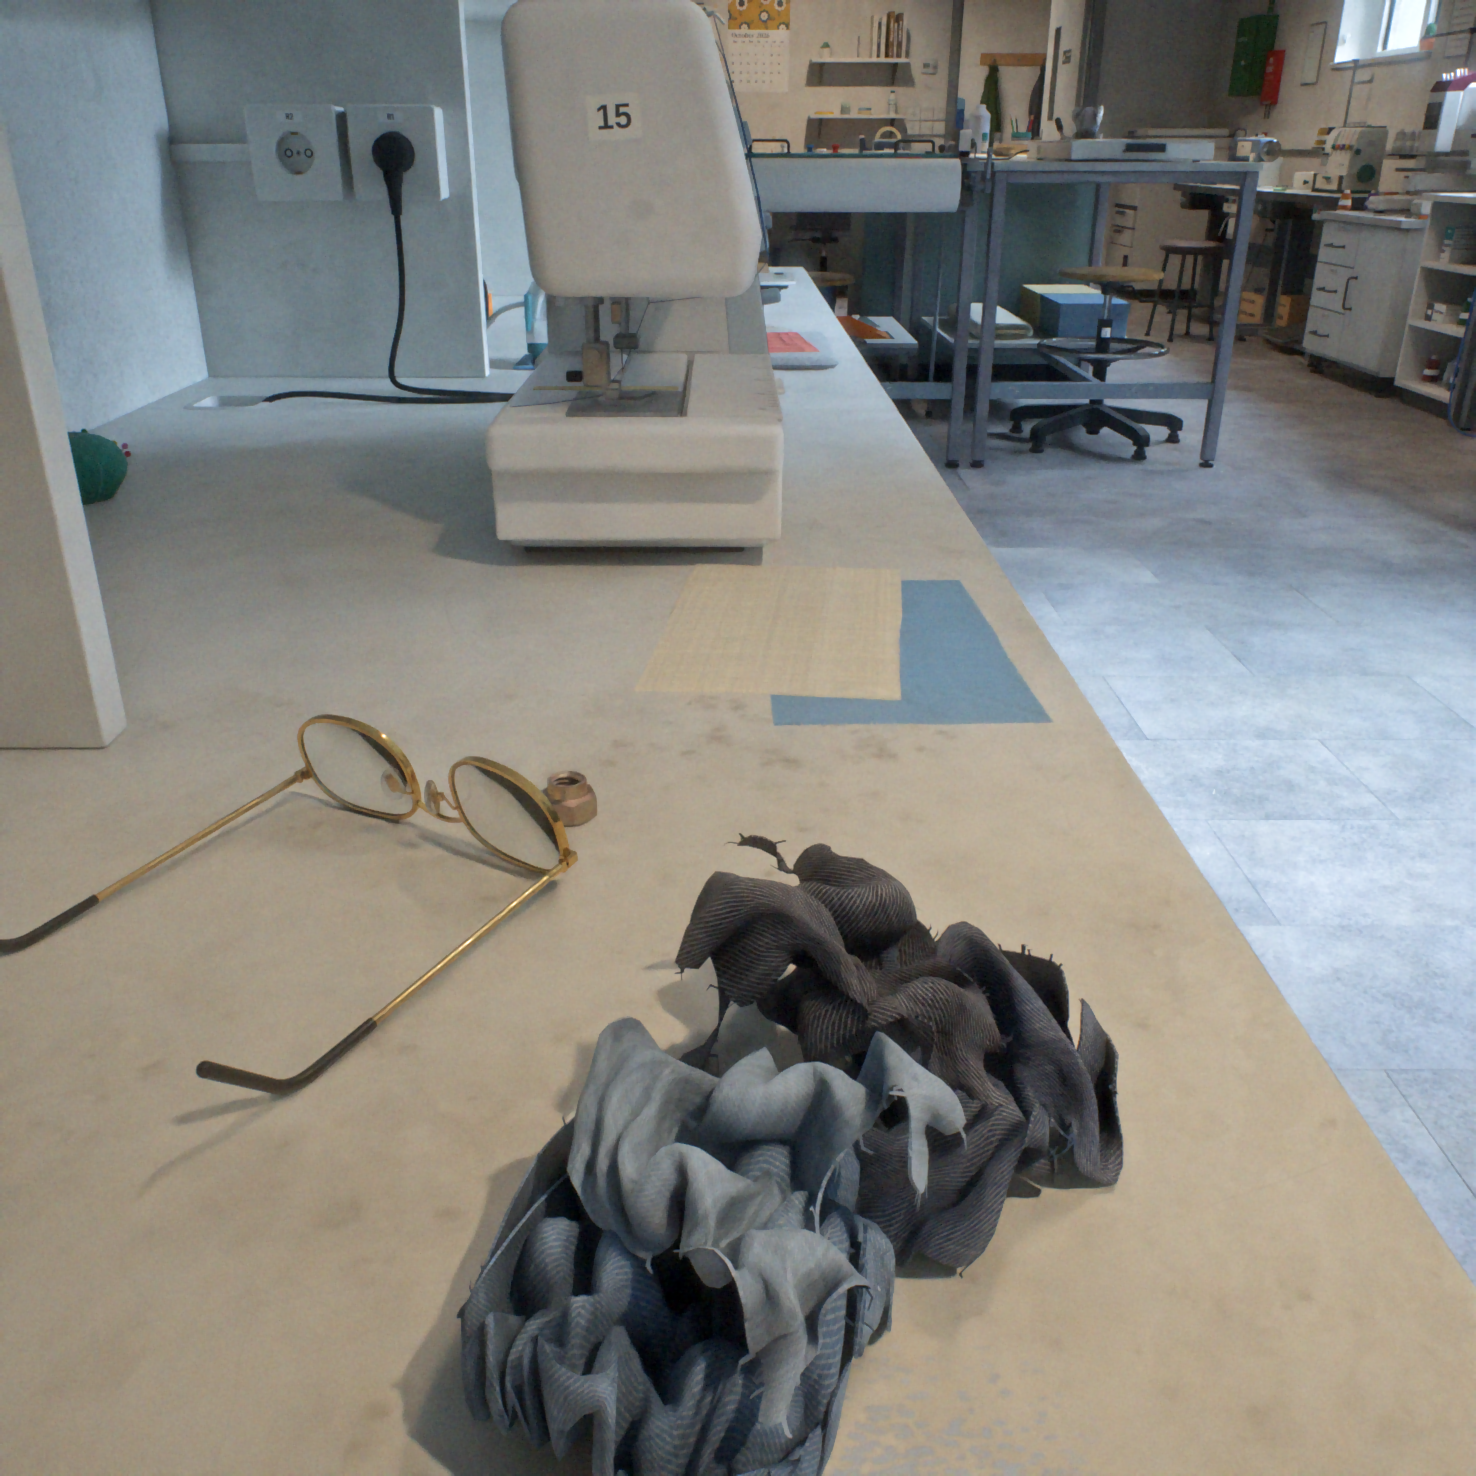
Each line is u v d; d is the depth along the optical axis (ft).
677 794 1.613
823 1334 0.749
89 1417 0.822
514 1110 1.084
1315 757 7.429
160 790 1.620
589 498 2.387
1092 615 9.671
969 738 1.768
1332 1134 1.060
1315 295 19.671
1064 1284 0.920
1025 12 39.764
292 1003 1.219
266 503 2.918
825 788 1.629
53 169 3.451
